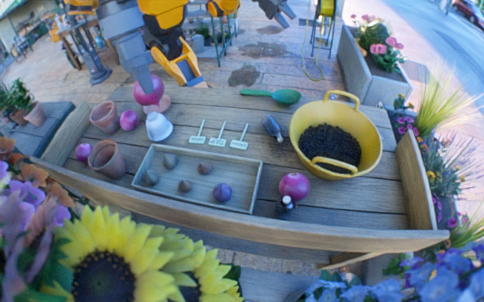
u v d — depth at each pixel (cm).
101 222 15.8
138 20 31.8
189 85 102.3
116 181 57.6
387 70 139.0
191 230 101.6
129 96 82.8
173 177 56.8
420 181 41.6
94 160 53.4
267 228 34.8
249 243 96.4
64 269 11.9
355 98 53.3
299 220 48.2
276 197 52.2
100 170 49.6
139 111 75.8
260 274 73.0
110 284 13.0
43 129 68.3
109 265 14.2
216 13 75.4
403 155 51.7
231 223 36.6
